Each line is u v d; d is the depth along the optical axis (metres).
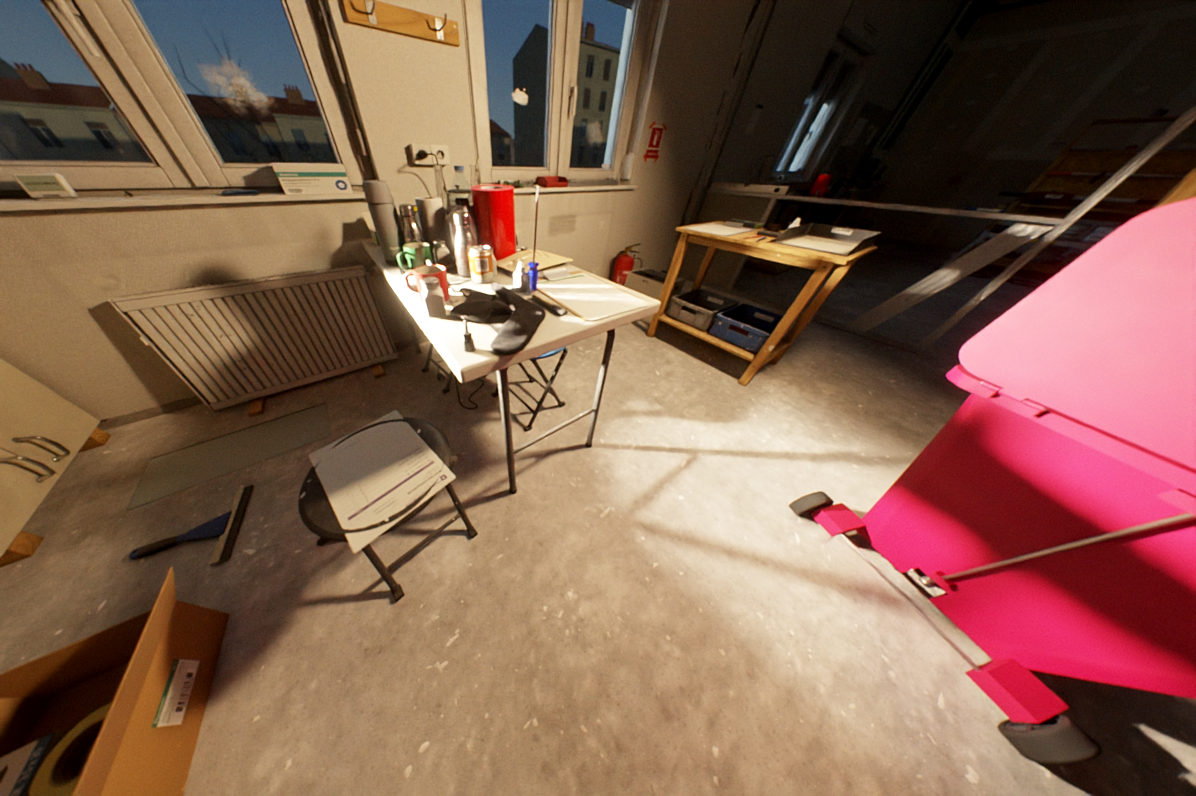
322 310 1.341
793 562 0.862
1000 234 1.485
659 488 1.048
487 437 1.222
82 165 0.897
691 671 0.672
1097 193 1.268
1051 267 3.072
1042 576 0.576
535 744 0.583
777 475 1.104
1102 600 0.518
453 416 1.317
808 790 0.547
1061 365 0.488
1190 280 0.397
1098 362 0.459
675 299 1.749
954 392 1.544
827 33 2.341
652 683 0.655
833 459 1.170
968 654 0.706
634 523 0.945
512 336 0.599
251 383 1.310
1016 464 0.575
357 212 1.274
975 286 2.987
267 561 0.833
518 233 1.778
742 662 0.686
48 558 0.827
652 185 2.191
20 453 0.893
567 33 1.396
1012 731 0.576
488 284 0.870
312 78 1.054
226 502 0.971
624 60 1.694
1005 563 0.607
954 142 4.098
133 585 0.780
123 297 0.996
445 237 1.019
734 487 1.058
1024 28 3.476
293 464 1.095
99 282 0.985
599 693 0.641
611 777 0.553
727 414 1.368
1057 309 0.489
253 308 1.200
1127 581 0.491
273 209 1.122
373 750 0.572
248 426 1.242
